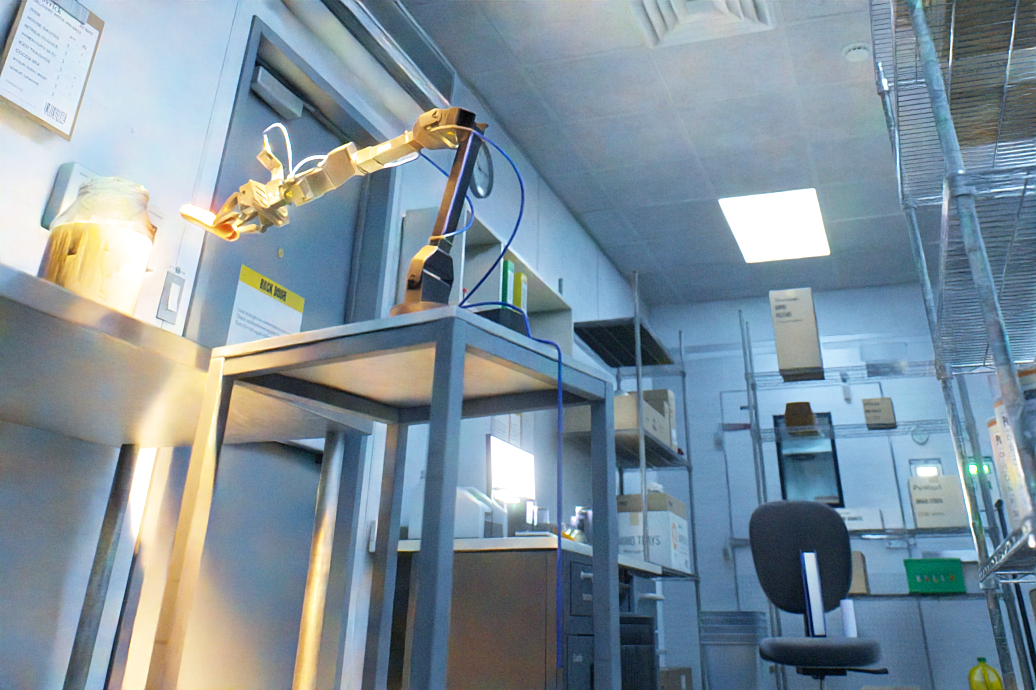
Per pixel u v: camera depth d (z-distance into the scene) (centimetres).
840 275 692.3
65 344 133.7
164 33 248.6
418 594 110.9
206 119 259.4
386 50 328.9
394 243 353.6
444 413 121.1
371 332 134.4
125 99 230.7
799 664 355.0
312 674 167.6
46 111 201.7
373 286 334.9
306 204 319.3
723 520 660.4
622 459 538.5
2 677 174.9
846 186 556.3
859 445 655.7
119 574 204.8
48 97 203.0
